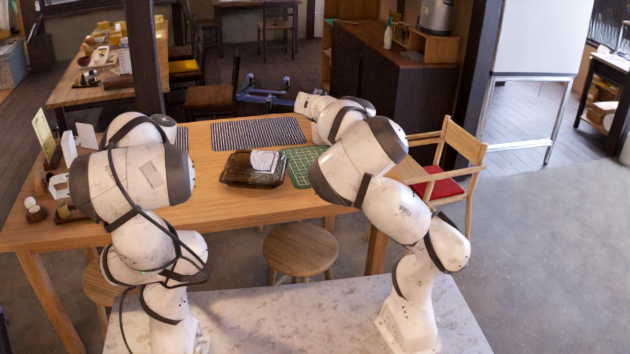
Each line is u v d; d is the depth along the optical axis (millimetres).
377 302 1279
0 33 6792
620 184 2957
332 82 3767
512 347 1722
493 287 2051
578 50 2644
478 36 2354
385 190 820
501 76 2600
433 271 1003
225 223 1348
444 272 976
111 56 3095
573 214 2602
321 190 844
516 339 1760
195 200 1415
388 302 1166
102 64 2872
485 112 2718
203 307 1233
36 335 1643
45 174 1512
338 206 1441
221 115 3414
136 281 862
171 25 5448
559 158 3281
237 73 2883
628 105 3097
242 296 1281
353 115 883
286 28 4943
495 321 1859
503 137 3562
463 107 2620
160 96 2021
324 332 1176
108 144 692
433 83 2596
